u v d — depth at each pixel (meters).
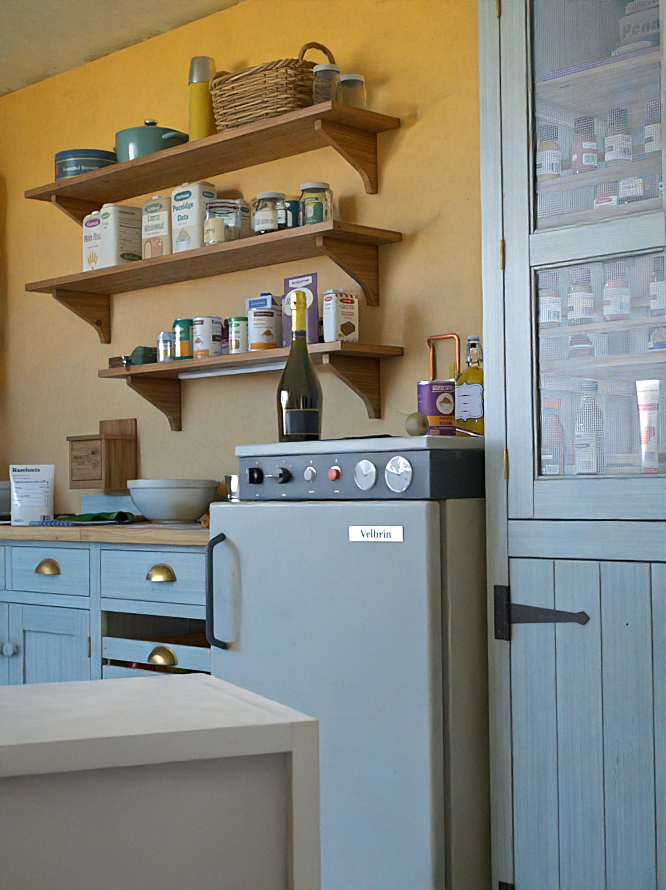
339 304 3.222
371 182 3.392
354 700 2.576
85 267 4.069
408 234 3.335
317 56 3.569
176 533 3.062
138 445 4.085
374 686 2.550
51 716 1.237
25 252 4.534
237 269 3.742
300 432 2.793
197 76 3.687
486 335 2.550
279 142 3.486
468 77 3.209
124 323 4.143
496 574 2.525
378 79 3.413
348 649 2.587
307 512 2.650
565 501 2.420
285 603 2.677
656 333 2.447
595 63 2.543
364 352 3.248
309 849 1.195
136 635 3.391
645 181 2.327
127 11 3.909
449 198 3.245
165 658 3.096
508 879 2.495
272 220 3.369
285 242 3.344
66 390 4.354
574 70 2.572
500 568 2.519
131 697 1.346
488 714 2.597
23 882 1.119
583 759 2.385
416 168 3.320
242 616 2.740
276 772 1.204
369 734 2.555
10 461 4.579
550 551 2.441
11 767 1.102
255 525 2.725
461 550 2.556
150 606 3.165
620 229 2.348
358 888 2.562
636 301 2.336
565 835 2.409
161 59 4.034
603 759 2.358
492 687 2.528
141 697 1.345
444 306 3.251
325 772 2.612
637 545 2.315
